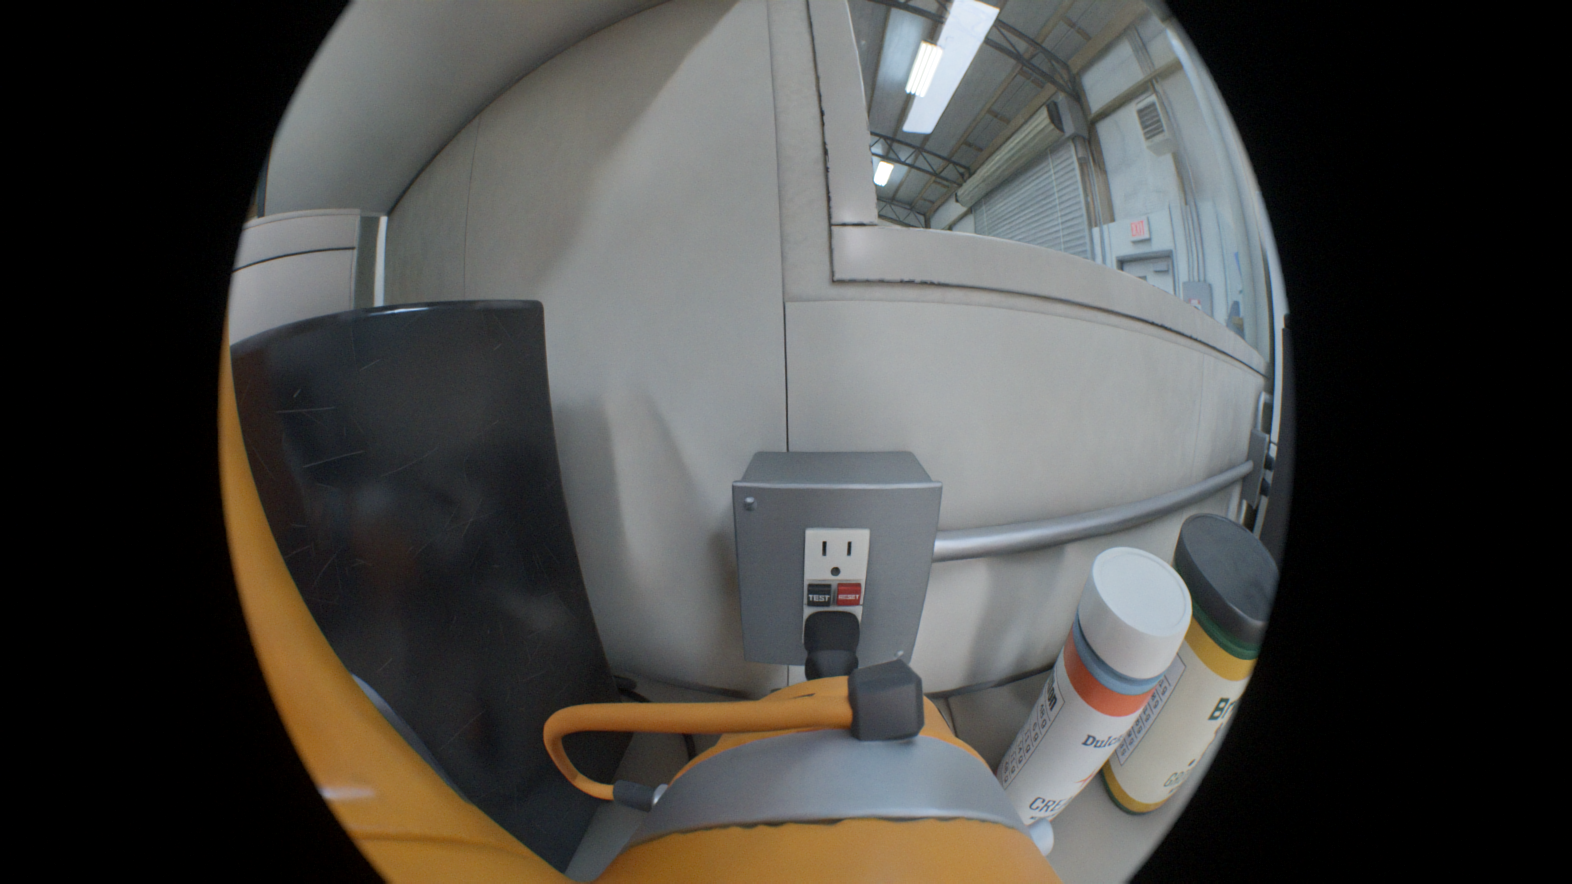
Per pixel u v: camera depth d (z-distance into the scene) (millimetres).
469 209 229
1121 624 70
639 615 269
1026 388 179
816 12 153
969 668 224
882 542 161
